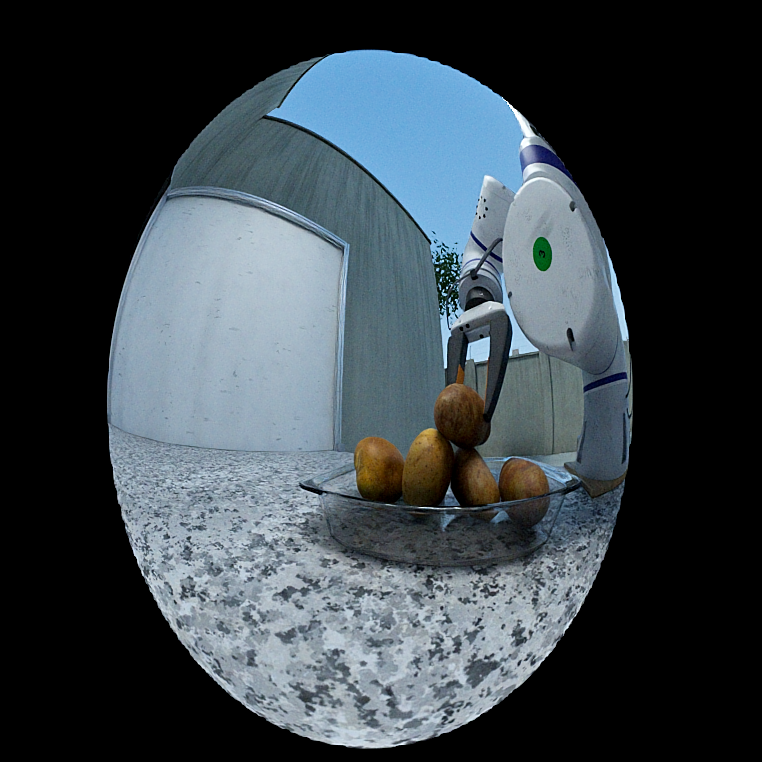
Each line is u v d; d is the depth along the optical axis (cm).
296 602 7.6
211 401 46.4
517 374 476.6
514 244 12.4
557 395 350.1
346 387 140.6
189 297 37.2
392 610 7.8
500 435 516.1
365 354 156.5
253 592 7.0
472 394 18.7
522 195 8.2
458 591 8.2
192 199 25.2
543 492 8.7
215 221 40.0
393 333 186.2
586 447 11.5
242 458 43.1
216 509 14.5
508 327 19.3
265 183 86.0
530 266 10.8
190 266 35.2
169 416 32.2
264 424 62.1
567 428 310.1
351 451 140.2
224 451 46.3
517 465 12.9
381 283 178.7
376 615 7.5
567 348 7.8
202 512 12.3
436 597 8.2
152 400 26.2
